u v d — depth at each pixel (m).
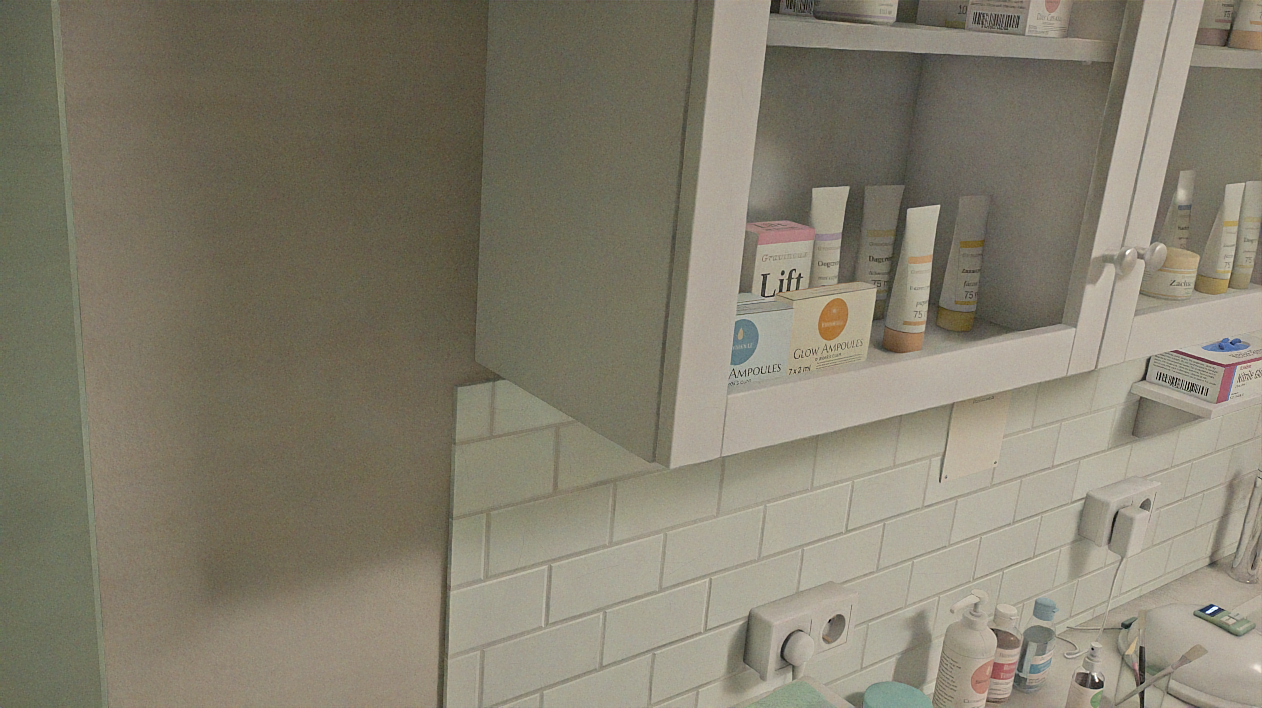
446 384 1.034
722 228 0.798
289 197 0.896
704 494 1.273
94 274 0.825
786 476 1.350
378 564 1.047
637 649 1.281
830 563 1.453
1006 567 1.725
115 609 0.909
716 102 0.762
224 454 0.926
